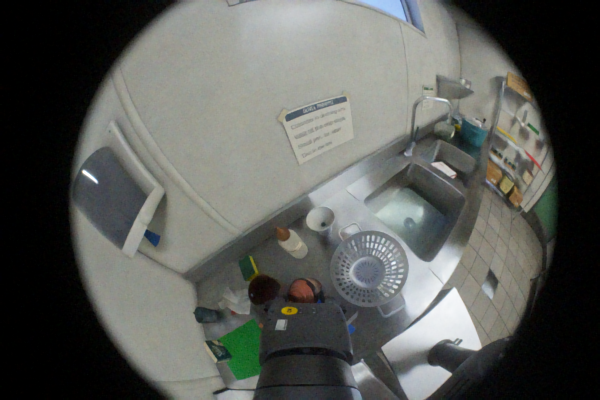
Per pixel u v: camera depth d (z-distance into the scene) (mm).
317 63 287
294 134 419
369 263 425
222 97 240
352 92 407
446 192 559
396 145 713
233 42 142
